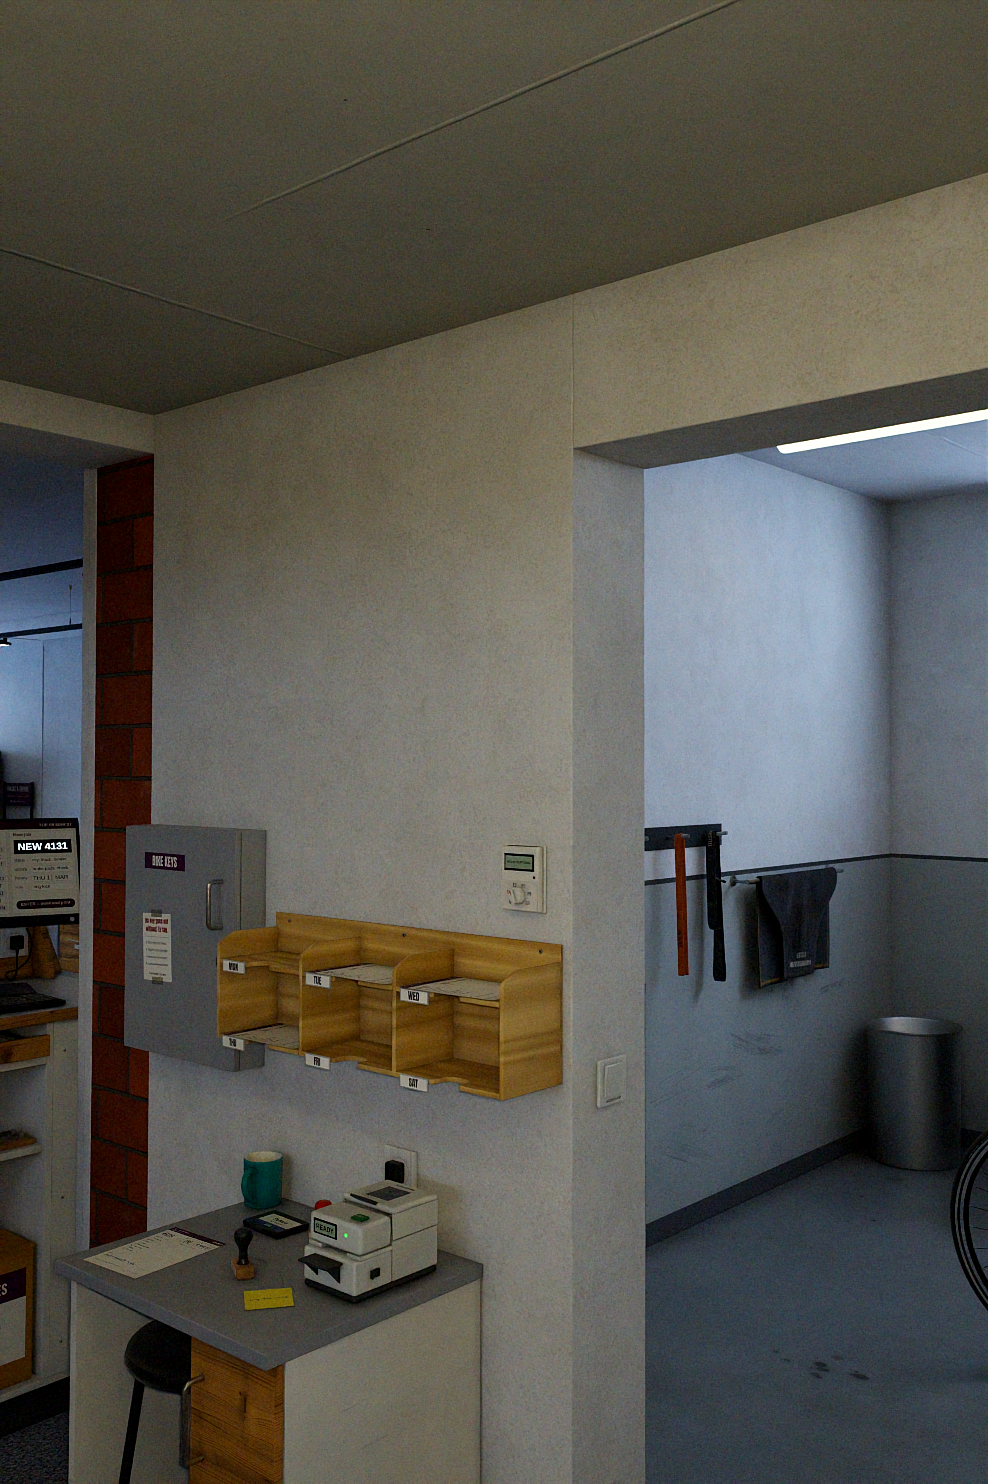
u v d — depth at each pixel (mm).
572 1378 2295
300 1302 2252
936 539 5978
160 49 1542
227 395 2976
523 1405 2362
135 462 3210
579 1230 2315
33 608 10382
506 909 2384
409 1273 2328
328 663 2738
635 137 1753
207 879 2857
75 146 1785
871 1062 5665
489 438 2458
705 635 4953
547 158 1814
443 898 2513
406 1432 2281
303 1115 2762
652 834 4670
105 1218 3232
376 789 2638
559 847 2332
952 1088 5536
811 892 5365
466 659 2486
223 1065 2808
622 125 1721
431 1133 2522
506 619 2423
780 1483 3117
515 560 2411
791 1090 5384
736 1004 5080
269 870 2850
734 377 2118
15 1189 3469
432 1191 2517
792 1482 3122
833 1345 3852
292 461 2825
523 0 1441
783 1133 5331
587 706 2353
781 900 5182
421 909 2550
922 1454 3251
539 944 2346
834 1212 4986
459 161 1824
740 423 2155
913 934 6014
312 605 2774
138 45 1534
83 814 3331
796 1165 5402
